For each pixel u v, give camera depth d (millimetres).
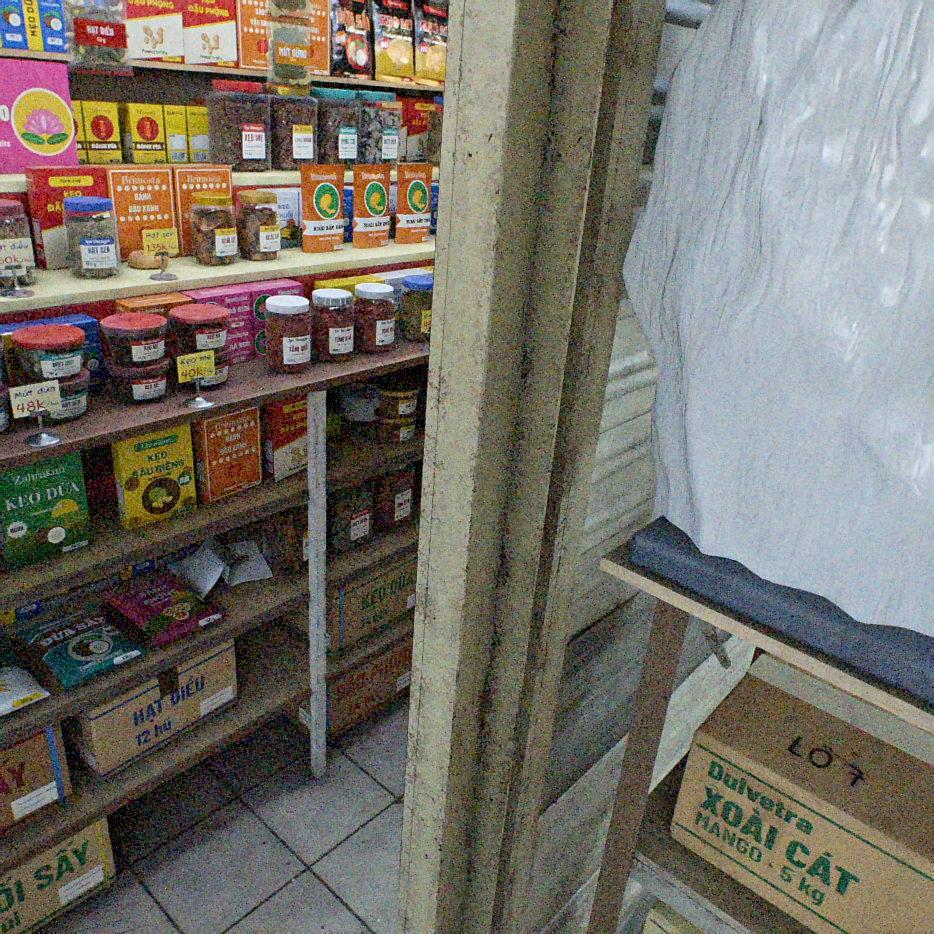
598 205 634
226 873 1915
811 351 499
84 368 1522
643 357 907
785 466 538
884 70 444
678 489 634
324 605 1970
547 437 624
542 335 600
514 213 554
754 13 481
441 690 652
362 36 2377
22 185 1629
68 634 1679
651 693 815
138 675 1649
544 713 877
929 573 513
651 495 1028
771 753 826
